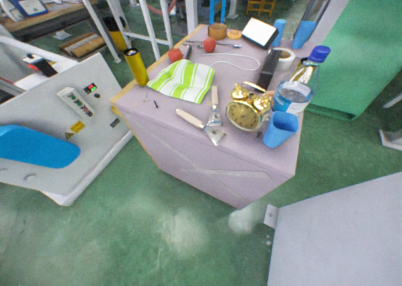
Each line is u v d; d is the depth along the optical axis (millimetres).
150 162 1233
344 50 1217
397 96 1430
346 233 469
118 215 1015
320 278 503
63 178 970
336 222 516
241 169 505
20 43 1072
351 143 1304
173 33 2597
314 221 620
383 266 356
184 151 619
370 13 1099
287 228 801
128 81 1867
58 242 944
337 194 556
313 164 1199
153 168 1202
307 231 639
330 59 1268
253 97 389
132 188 1115
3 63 1266
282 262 737
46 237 961
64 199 1017
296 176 1145
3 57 1256
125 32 2036
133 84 619
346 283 421
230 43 810
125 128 1294
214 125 484
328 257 500
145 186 1121
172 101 557
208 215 1004
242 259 875
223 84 609
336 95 1350
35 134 708
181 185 1121
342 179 1129
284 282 672
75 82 835
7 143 643
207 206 1036
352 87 1289
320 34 957
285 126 412
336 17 879
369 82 1240
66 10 1548
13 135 649
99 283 836
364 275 387
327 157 1232
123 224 984
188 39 846
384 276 348
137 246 918
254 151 432
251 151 432
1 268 885
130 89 602
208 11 2720
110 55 2236
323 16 896
